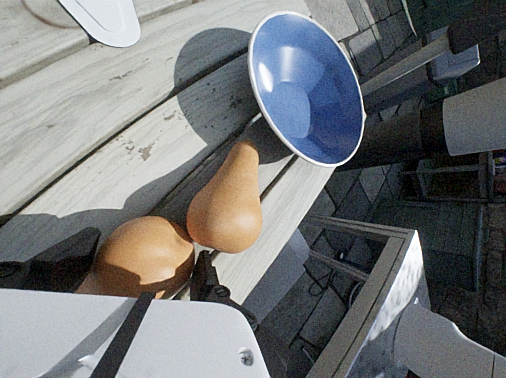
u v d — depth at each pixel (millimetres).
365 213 1575
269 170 193
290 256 785
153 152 136
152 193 136
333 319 1344
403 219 1409
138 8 126
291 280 789
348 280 1442
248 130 181
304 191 220
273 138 197
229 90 170
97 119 115
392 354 310
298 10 222
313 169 229
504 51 2059
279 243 200
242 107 177
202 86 156
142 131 131
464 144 451
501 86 359
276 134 140
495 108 365
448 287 1218
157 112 137
